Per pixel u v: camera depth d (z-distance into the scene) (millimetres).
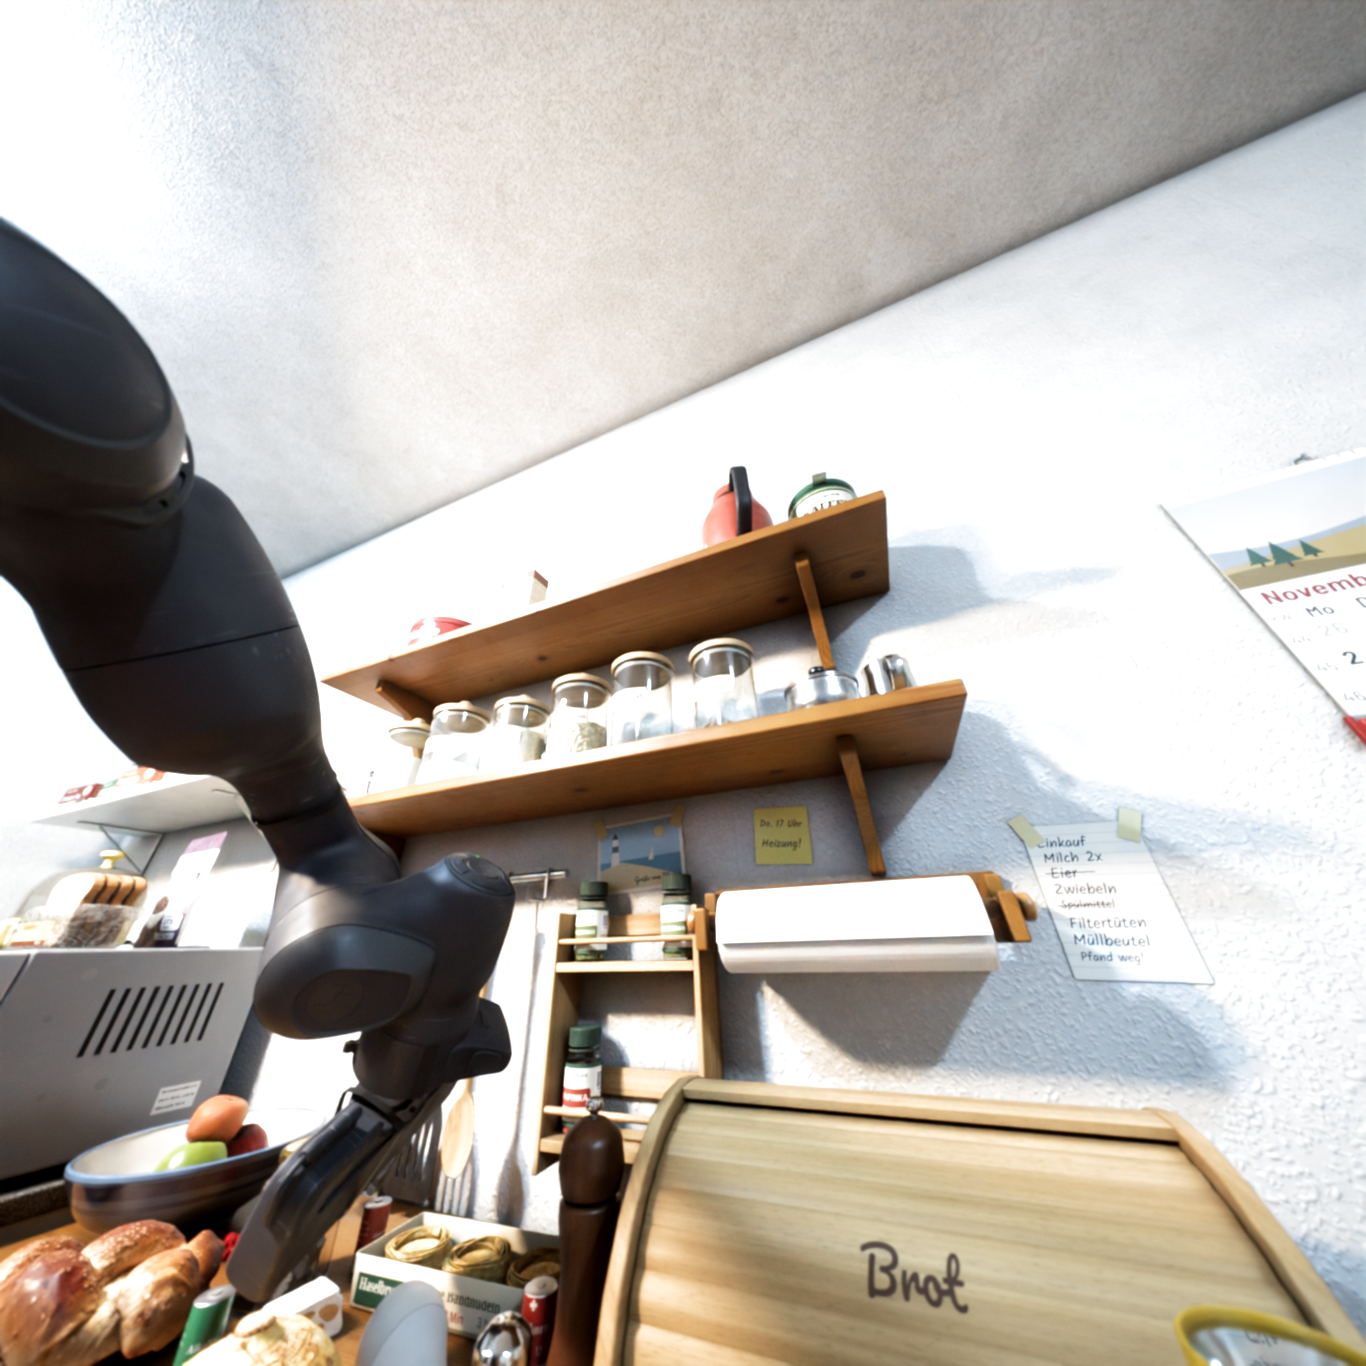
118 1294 375
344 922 340
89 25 760
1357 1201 347
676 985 599
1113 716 550
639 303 1105
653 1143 345
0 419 158
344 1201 361
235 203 942
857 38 789
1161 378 737
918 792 594
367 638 1365
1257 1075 391
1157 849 481
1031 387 832
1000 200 966
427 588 1365
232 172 905
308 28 767
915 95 843
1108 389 767
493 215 967
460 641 836
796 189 945
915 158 911
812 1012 530
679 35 782
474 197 943
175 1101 700
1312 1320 206
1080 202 972
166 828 1245
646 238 1004
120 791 1075
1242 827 464
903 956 426
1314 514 562
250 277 1045
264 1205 318
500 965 708
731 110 853
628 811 747
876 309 1127
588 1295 330
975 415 853
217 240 990
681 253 1027
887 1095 362
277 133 864
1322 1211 350
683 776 626
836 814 620
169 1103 694
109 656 242
